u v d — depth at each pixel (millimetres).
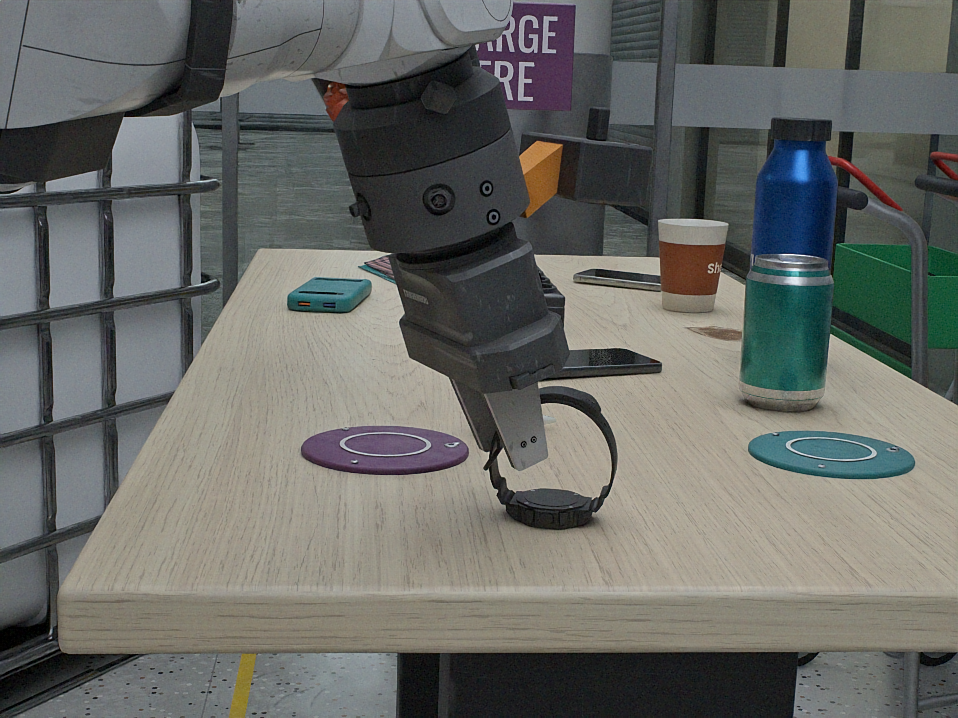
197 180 2887
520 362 707
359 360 1204
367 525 768
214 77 495
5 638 2702
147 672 2800
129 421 2782
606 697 870
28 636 2715
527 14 1844
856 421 1046
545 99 1868
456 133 681
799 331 1048
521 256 714
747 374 1074
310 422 988
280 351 1231
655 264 1898
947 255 2617
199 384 1093
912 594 700
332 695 2726
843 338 2641
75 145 486
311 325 1360
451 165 684
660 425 1014
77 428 2662
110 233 2640
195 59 486
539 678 864
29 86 458
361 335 1318
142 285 2765
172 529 751
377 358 1215
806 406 1068
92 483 2715
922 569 729
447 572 700
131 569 690
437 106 662
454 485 849
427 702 1807
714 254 1495
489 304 711
